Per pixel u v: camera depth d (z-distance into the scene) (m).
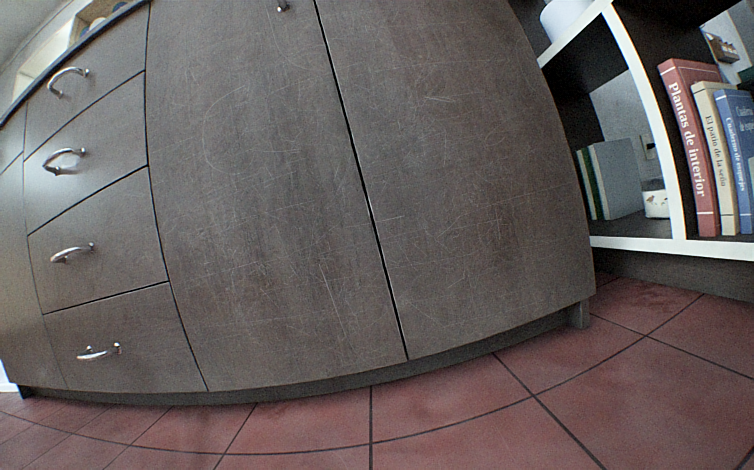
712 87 0.184
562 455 0.159
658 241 0.317
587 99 0.679
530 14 0.673
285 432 0.298
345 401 0.352
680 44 0.250
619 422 0.159
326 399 0.366
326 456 0.244
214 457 0.251
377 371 0.381
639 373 0.199
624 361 0.229
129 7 0.298
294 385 0.383
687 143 0.237
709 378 0.131
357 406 0.334
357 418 0.307
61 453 0.206
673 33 0.250
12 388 0.398
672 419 0.126
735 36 0.768
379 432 0.271
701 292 0.251
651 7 0.238
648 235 0.352
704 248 0.228
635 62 0.264
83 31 0.650
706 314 0.207
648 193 0.433
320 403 0.358
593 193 0.626
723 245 0.195
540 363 0.304
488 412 0.253
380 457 0.230
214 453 0.259
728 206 0.195
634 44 0.254
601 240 0.464
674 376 0.165
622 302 0.352
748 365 0.106
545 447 0.176
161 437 0.288
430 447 0.228
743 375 0.103
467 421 0.250
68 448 0.222
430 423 0.265
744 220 0.175
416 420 0.277
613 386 0.204
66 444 0.230
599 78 0.558
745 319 0.150
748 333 0.132
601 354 0.263
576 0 0.378
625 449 0.131
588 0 0.370
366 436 0.268
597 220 0.628
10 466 0.134
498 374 0.317
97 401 0.393
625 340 0.263
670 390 0.154
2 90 0.851
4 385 0.390
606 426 0.163
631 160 0.560
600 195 0.588
